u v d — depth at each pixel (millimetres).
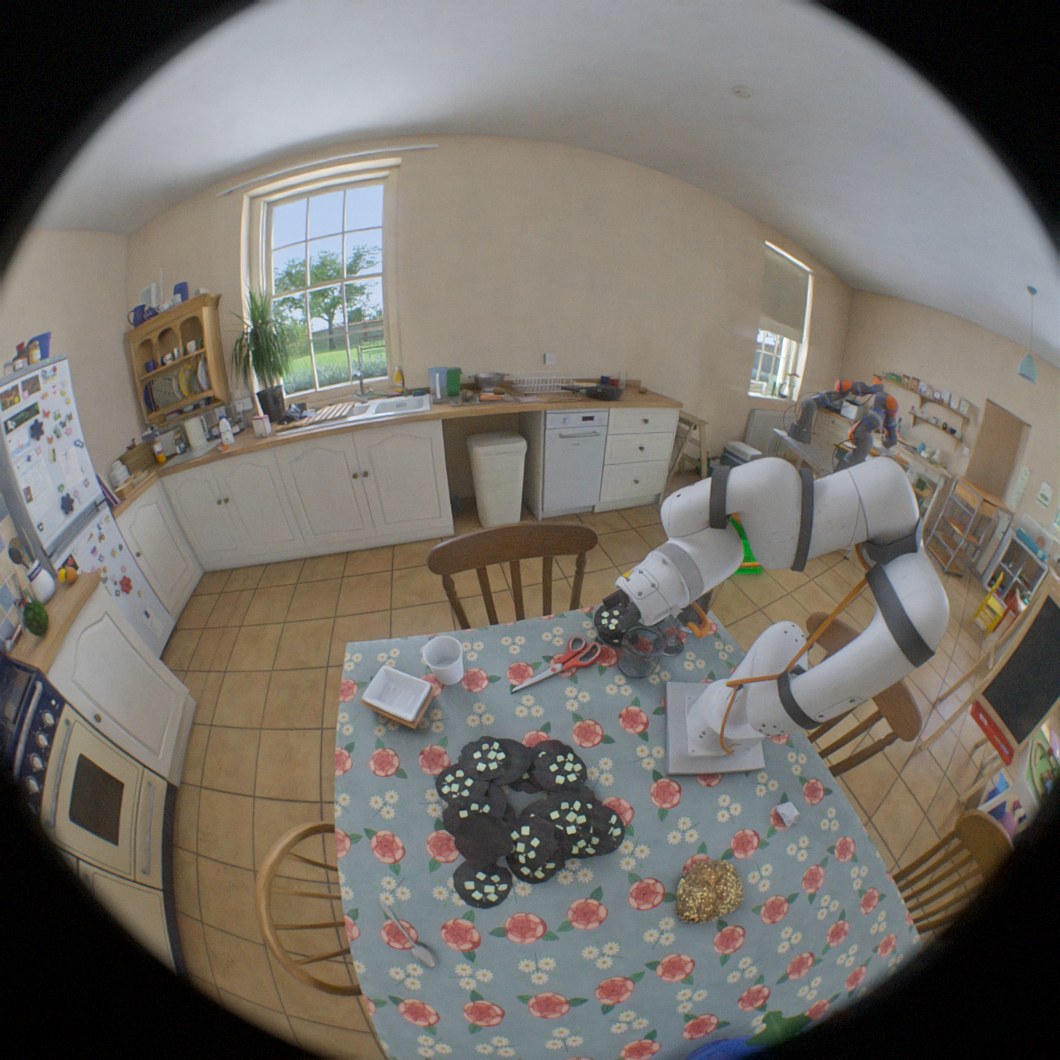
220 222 967
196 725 833
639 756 468
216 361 1441
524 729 522
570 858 312
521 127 1208
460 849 313
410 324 1953
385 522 2053
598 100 857
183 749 685
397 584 1875
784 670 271
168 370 1282
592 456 2276
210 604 1509
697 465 2950
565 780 423
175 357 1227
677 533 356
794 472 271
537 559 2119
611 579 1963
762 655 342
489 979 127
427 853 311
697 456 3364
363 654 635
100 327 627
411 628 1602
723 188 1655
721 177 1480
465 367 2238
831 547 250
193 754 703
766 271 2444
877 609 196
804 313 2843
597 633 718
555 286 2092
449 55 441
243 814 596
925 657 132
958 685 642
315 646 1423
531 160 1482
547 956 169
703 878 243
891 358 2531
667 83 586
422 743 483
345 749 444
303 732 1016
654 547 2235
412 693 547
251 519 1696
